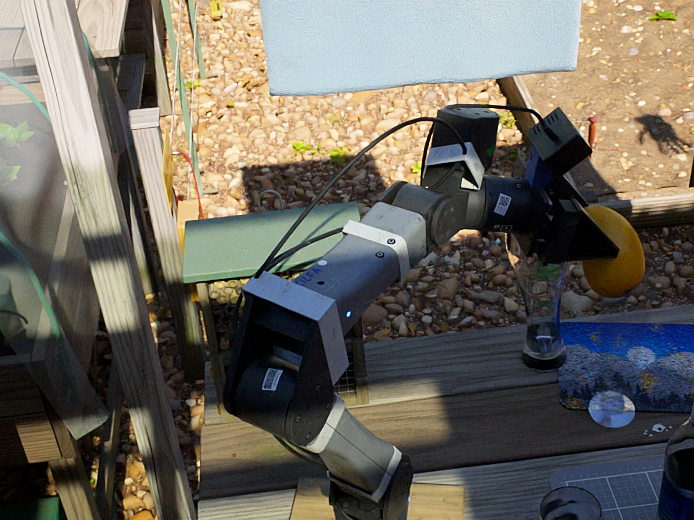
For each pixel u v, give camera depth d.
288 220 1.359
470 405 1.439
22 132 2.220
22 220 2.010
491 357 1.513
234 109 3.768
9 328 1.749
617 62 3.653
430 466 1.358
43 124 2.312
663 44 3.742
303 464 1.375
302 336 0.928
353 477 1.115
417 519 1.277
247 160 3.494
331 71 1.465
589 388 1.445
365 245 1.020
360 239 1.028
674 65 3.607
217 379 1.397
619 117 3.364
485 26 1.452
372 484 1.120
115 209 1.562
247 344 0.956
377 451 1.104
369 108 3.715
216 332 1.380
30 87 2.372
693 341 1.506
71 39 1.400
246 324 0.946
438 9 1.432
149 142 2.250
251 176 3.412
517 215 1.153
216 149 3.560
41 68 1.420
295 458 1.384
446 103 3.696
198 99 3.817
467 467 1.352
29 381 1.646
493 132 1.123
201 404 2.581
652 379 1.451
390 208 1.059
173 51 3.017
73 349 1.821
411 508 1.291
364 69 1.468
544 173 1.149
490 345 1.534
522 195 1.152
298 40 1.434
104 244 1.595
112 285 1.641
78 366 1.844
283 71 1.459
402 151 3.472
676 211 2.961
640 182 3.050
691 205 2.947
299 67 1.456
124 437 2.517
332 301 0.924
